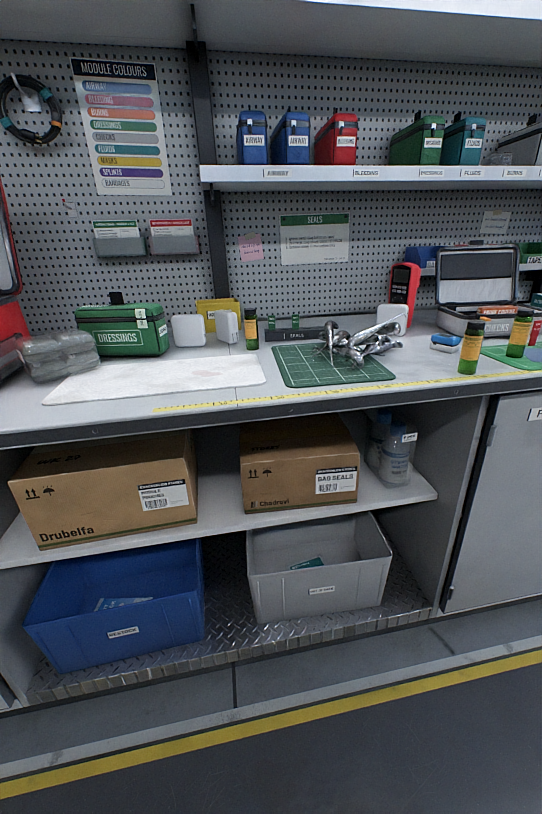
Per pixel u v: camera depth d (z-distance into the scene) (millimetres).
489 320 847
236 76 967
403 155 1018
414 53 986
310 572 935
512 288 1044
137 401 615
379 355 776
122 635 892
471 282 1039
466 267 1028
